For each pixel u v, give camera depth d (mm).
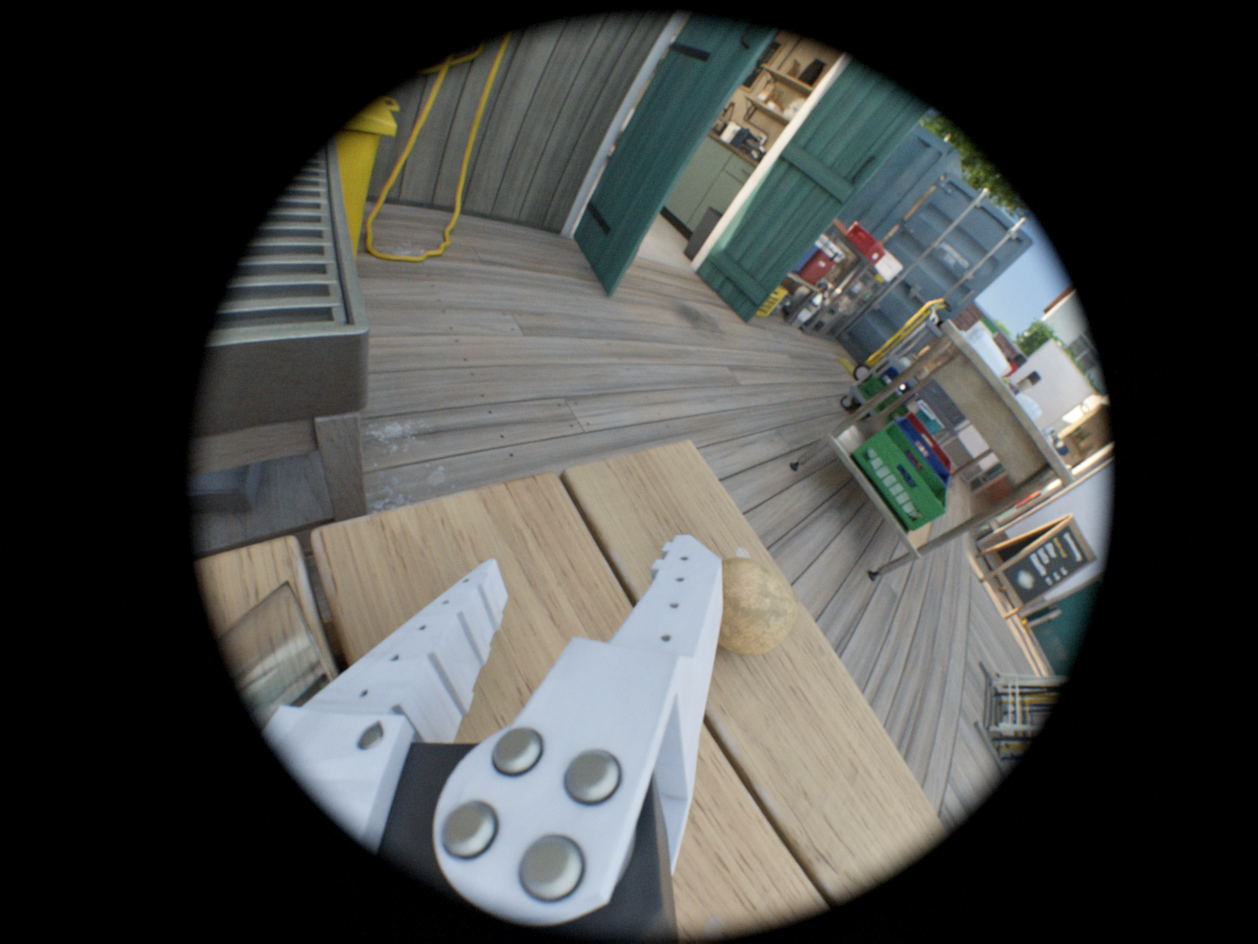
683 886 109
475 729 112
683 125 1225
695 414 1496
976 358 1067
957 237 3150
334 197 339
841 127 1772
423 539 139
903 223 3483
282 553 107
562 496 188
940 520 2649
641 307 1829
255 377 229
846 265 3942
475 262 1316
